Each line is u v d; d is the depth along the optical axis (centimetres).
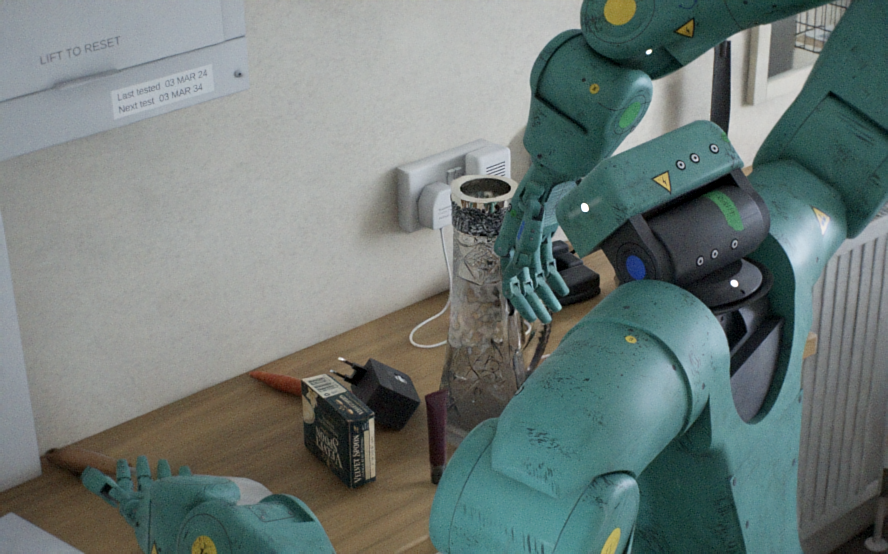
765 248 120.9
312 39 192.5
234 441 188.9
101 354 187.9
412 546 171.0
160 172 184.7
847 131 129.6
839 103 130.9
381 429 190.7
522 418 100.7
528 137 156.0
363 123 202.1
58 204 177.3
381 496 178.6
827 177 129.7
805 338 124.3
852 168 128.9
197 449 187.5
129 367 191.2
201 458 185.8
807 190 127.2
